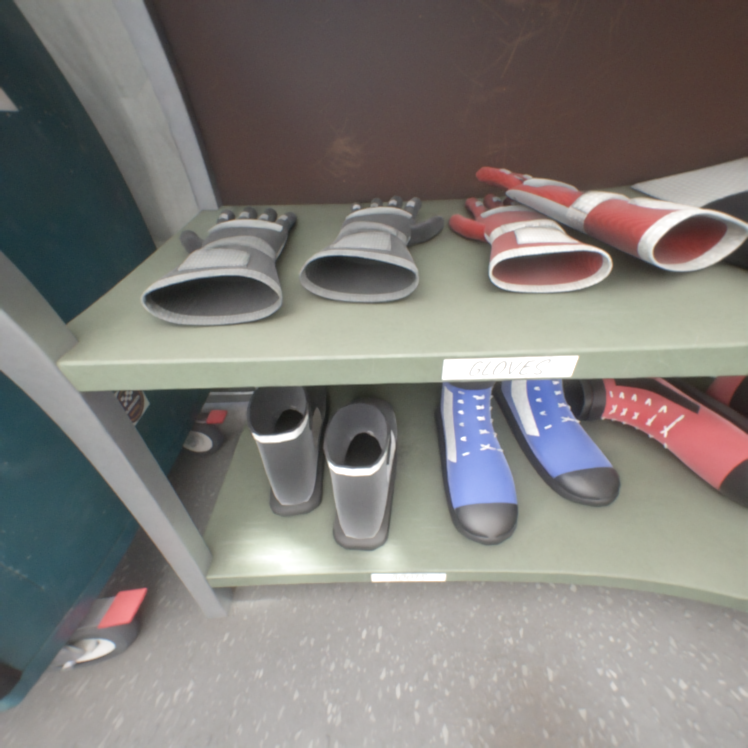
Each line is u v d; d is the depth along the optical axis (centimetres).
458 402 61.1
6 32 47.5
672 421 63.2
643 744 52.4
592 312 33.6
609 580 52.9
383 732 51.2
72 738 54.9
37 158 45.7
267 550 55.5
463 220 46.9
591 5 50.3
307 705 53.0
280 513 58.7
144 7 48.6
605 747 51.7
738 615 62.0
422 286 38.7
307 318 34.6
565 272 38.3
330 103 53.7
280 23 49.8
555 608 60.3
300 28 50.0
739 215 38.1
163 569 66.5
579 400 75.8
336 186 59.9
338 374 31.0
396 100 53.5
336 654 56.4
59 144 48.4
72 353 31.2
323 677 54.7
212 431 79.7
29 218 43.4
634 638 58.4
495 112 54.5
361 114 54.4
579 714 52.9
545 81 53.0
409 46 50.6
